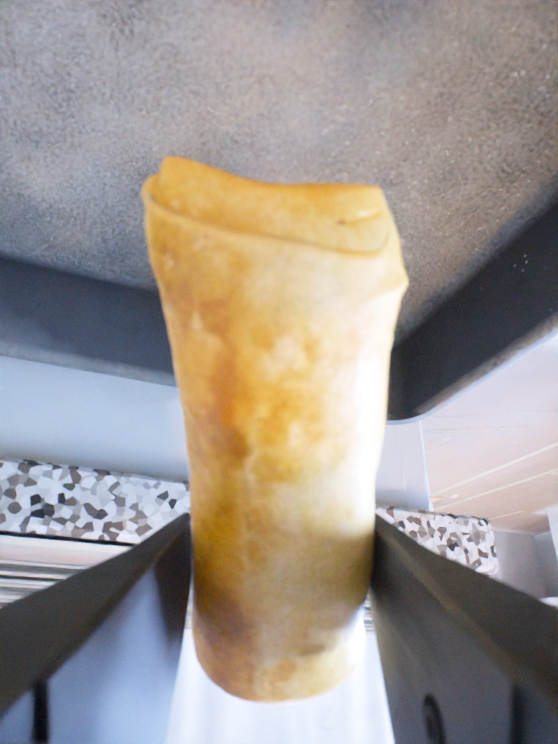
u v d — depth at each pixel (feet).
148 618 0.270
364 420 0.266
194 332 0.248
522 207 0.682
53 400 0.853
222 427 0.261
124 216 0.716
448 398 0.818
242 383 0.246
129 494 0.764
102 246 0.771
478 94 0.544
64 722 0.175
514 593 0.232
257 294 0.230
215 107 0.567
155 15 0.483
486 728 0.181
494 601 0.224
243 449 0.261
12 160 0.634
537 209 0.677
